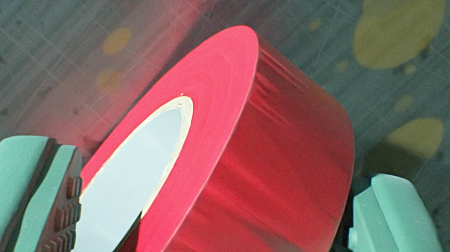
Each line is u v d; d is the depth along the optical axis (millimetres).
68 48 150
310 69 154
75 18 148
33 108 155
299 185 96
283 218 93
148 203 102
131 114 151
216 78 115
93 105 155
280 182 95
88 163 156
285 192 95
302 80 111
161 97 138
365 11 150
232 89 104
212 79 117
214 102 108
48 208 88
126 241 100
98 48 151
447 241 172
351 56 154
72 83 153
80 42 150
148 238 93
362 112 159
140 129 136
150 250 90
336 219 98
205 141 99
